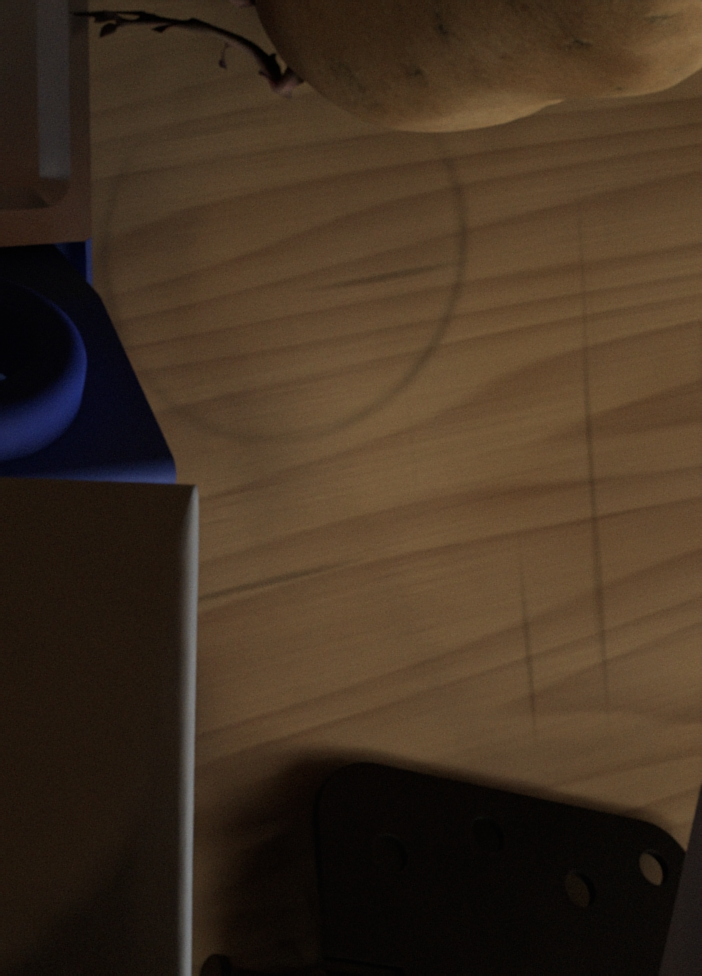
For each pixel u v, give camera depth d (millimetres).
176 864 54
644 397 395
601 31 232
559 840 414
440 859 393
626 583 410
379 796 391
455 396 375
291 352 356
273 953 403
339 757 393
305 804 394
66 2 300
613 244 379
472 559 391
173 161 333
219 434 356
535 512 393
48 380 272
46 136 312
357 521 376
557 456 391
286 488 366
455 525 386
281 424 361
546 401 385
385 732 396
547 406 385
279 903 400
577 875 416
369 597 383
